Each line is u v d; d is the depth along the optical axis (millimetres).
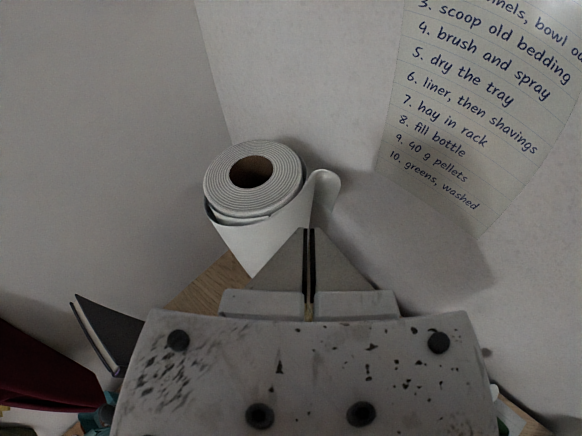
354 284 84
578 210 80
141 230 402
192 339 53
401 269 307
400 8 104
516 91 85
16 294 199
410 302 345
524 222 128
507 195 130
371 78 162
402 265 299
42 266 244
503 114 101
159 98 289
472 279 209
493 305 200
